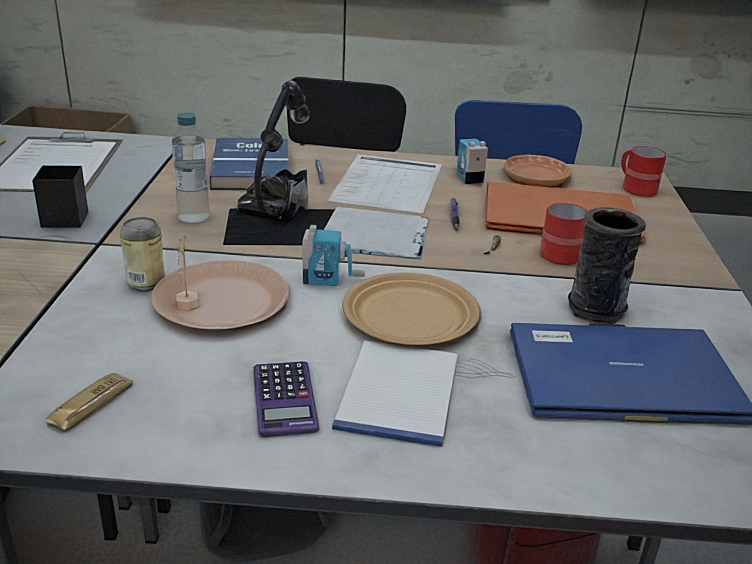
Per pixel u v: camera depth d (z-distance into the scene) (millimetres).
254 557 1769
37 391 1112
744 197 3561
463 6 3222
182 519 1876
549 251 1527
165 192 1721
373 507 971
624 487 1008
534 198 1745
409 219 1657
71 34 3363
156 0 3275
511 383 1187
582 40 3263
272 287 1378
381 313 1336
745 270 3139
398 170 1901
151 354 1202
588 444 1076
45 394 1107
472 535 1738
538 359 1207
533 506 971
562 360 1208
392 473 1008
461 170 1865
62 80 3463
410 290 1409
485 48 3299
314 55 3351
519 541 1628
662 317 1376
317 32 3304
